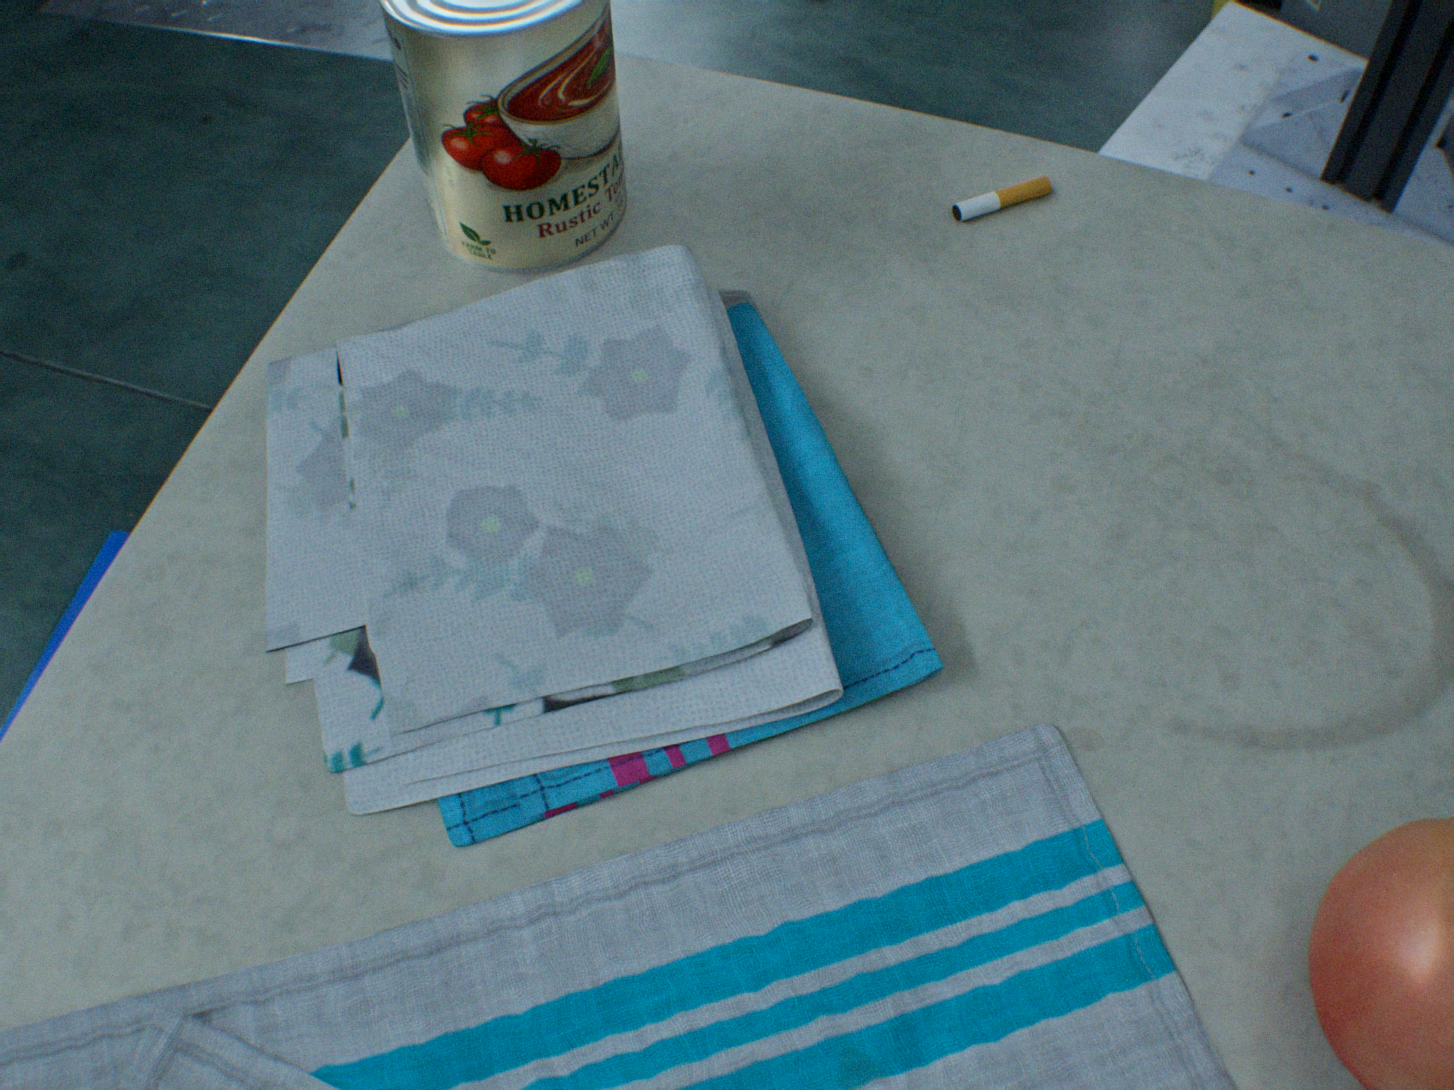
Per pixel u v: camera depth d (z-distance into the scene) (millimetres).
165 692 406
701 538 414
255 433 464
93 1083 337
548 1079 342
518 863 377
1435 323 494
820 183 534
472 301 498
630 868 375
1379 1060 298
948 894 370
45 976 354
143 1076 335
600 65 450
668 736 393
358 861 376
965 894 370
